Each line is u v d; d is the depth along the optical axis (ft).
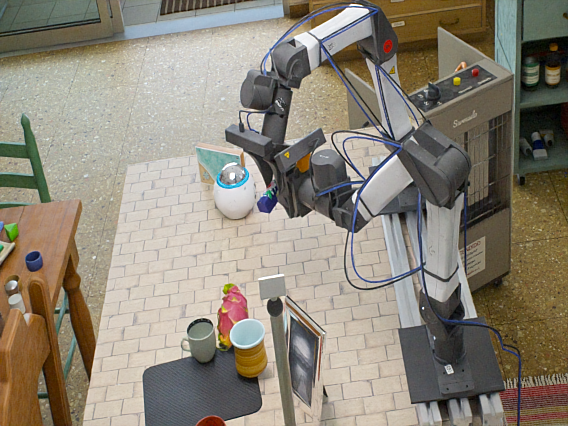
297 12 17.682
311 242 7.785
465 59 10.618
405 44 16.050
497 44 12.804
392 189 5.904
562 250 11.632
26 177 10.106
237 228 8.076
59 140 15.449
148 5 19.141
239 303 6.906
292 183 6.541
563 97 11.927
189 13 18.562
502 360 10.375
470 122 9.862
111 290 7.670
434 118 9.583
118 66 17.217
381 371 6.565
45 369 7.489
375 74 7.273
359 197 6.058
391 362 6.618
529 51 12.944
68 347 11.537
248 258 7.739
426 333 6.556
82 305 9.458
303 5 17.617
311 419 6.292
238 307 6.888
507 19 12.020
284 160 6.393
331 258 7.589
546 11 11.306
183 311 7.346
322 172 6.248
